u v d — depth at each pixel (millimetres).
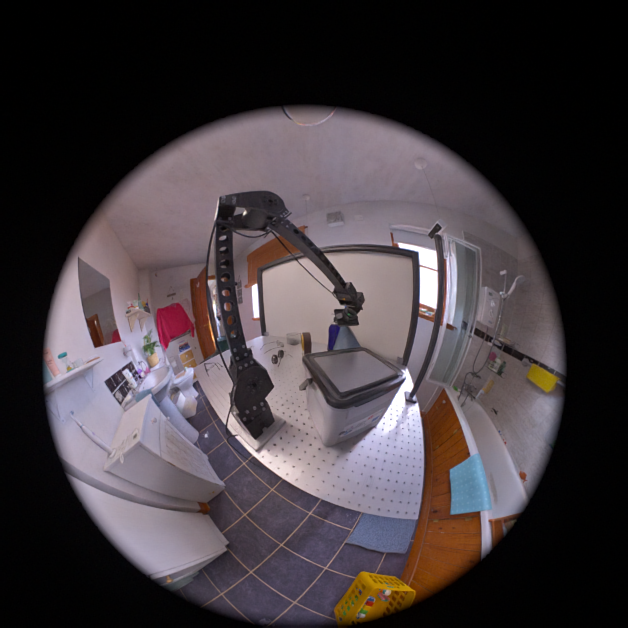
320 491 150
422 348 735
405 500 72
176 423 572
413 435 215
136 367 324
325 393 177
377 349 688
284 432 296
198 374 557
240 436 266
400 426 260
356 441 255
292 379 516
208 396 400
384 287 482
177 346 1330
